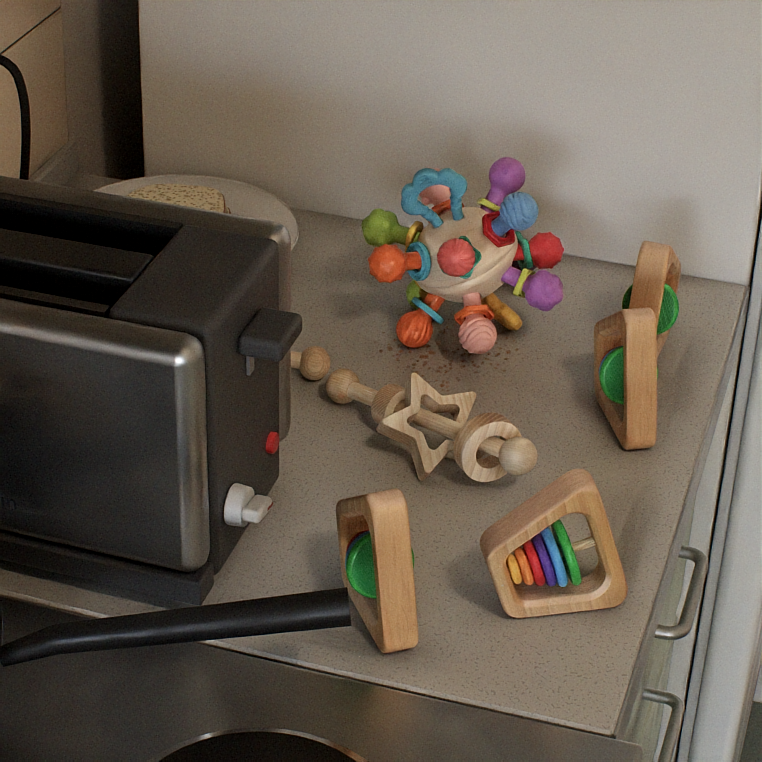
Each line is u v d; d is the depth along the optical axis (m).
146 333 1.037
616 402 1.295
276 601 1.014
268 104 1.543
